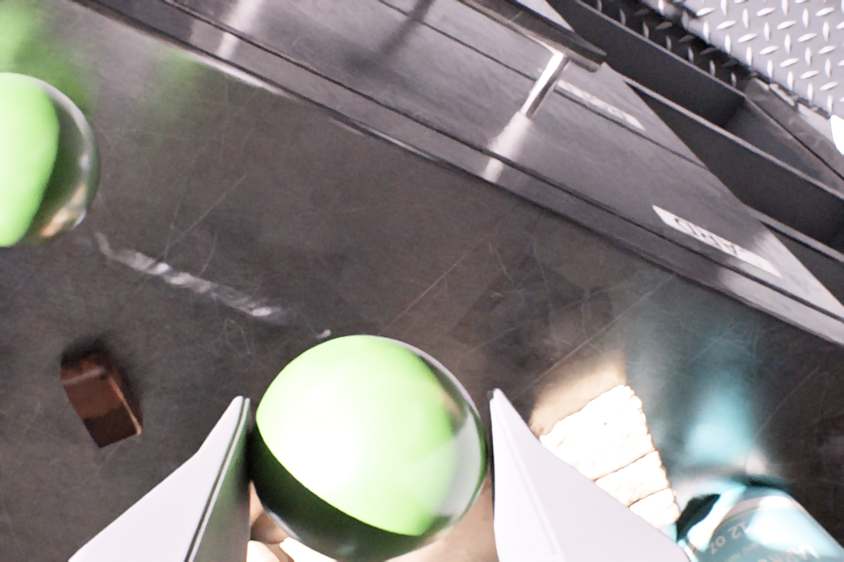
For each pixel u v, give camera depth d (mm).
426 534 237
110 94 357
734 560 480
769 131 1312
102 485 433
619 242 433
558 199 436
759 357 474
